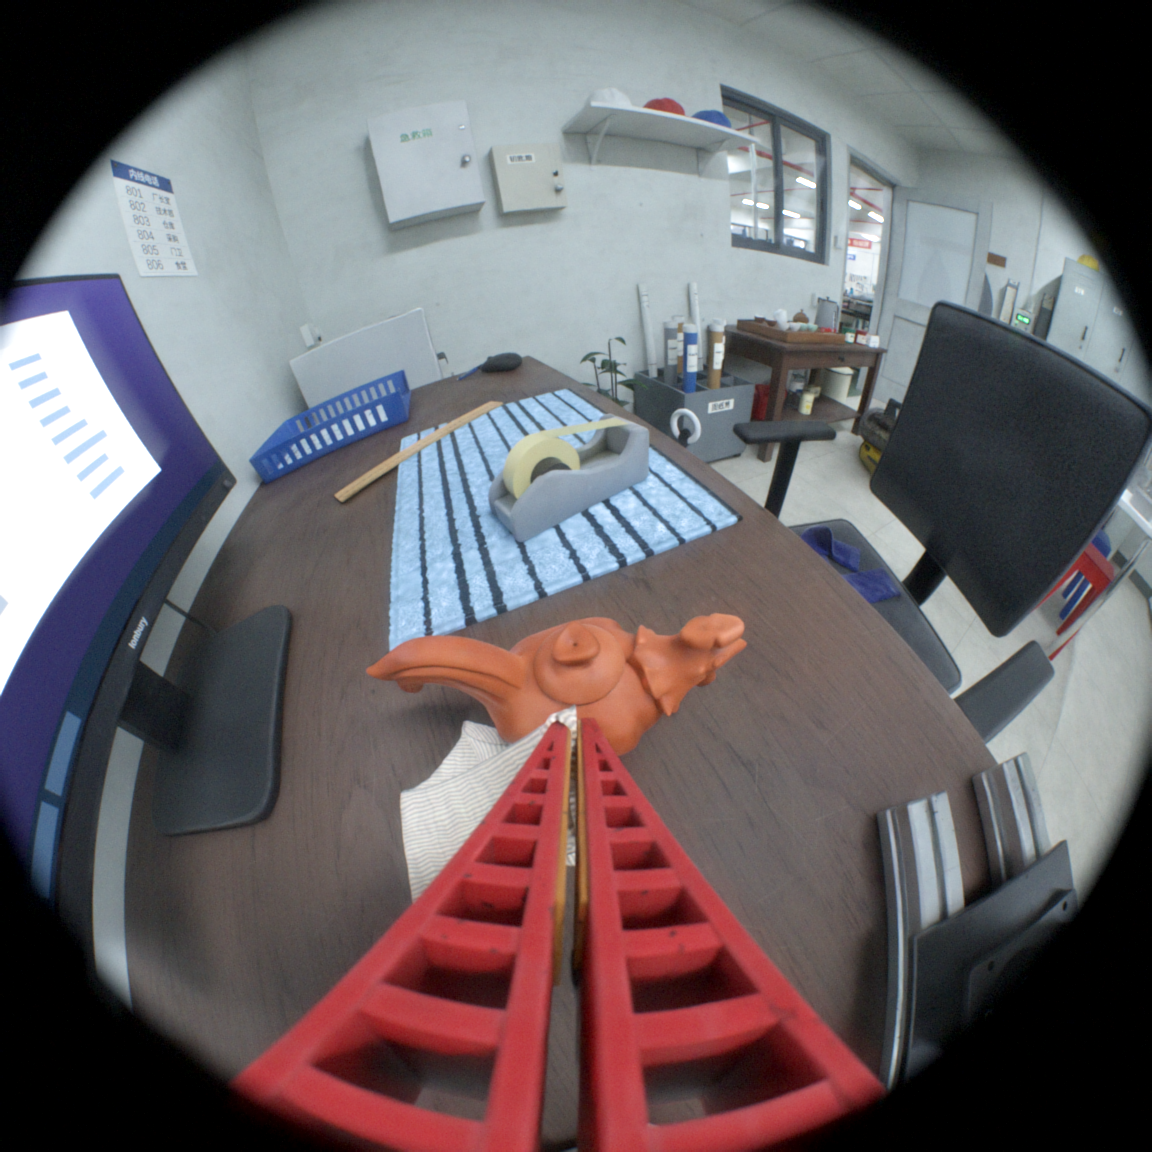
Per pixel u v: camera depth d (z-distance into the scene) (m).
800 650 0.193
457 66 0.424
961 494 0.346
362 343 0.706
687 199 1.065
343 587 0.294
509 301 1.248
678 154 0.885
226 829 0.136
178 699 0.189
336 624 0.262
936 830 0.078
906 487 0.468
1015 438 0.224
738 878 0.114
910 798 0.111
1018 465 0.228
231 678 0.216
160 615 0.261
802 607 0.214
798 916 0.092
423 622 0.248
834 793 0.129
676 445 0.388
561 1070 0.053
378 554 0.320
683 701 0.186
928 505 0.423
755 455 1.710
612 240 1.165
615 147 0.836
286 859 0.129
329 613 0.273
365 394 0.797
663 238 1.200
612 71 0.536
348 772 0.173
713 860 0.123
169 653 0.260
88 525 0.097
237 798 0.144
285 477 0.546
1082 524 0.133
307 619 0.271
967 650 0.734
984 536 0.307
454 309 1.195
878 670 0.169
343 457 0.538
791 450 0.585
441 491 0.376
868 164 0.841
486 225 0.987
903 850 0.084
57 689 0.054
